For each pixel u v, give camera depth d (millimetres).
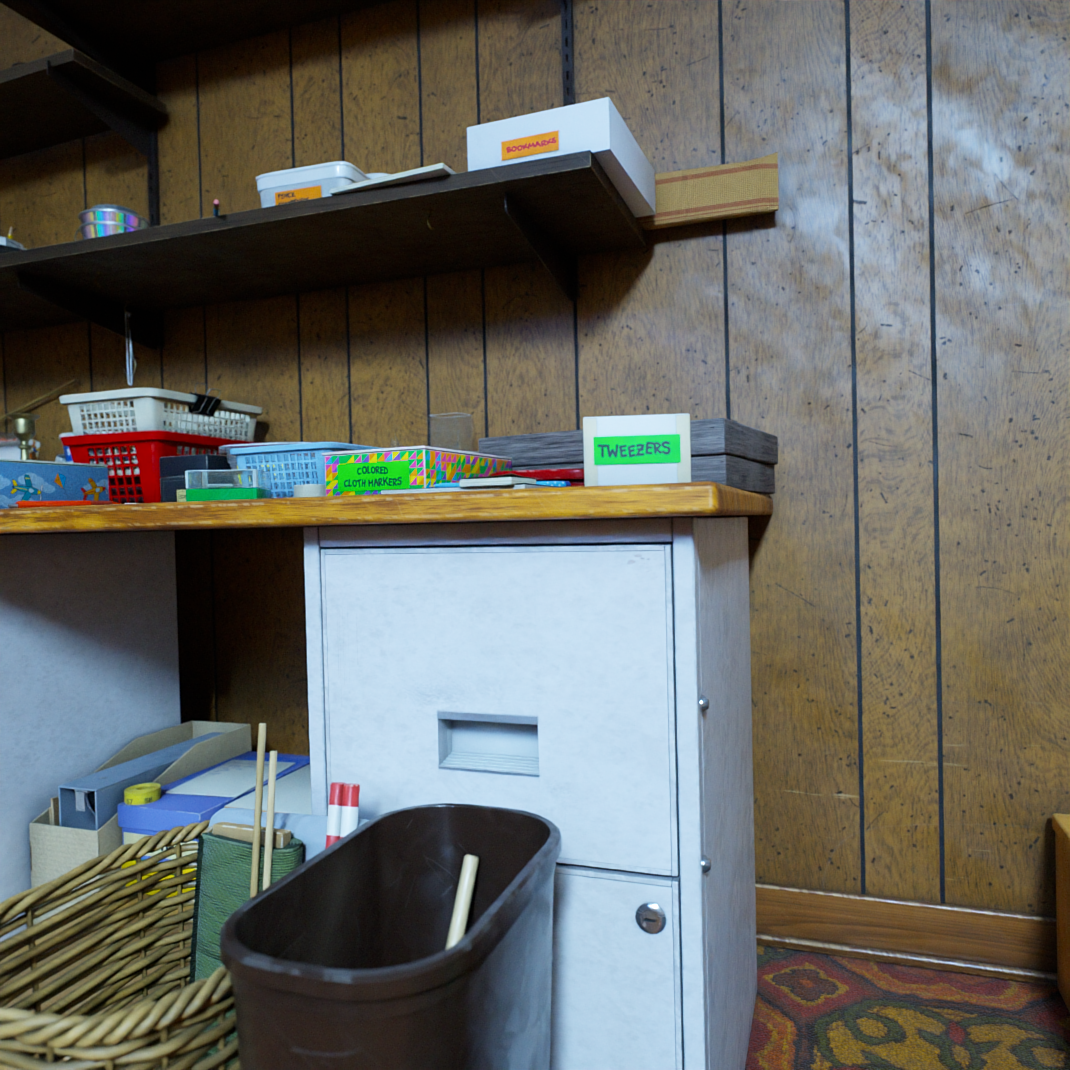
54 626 1181
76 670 1214
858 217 1169
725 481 932
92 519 811
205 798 1139
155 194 1562
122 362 1610
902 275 1153
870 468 1172
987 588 1127
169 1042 463
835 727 1195
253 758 1332
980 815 1136
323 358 1462
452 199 1051
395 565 749
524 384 1339
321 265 1303
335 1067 414
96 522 809
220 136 1523
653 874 686
